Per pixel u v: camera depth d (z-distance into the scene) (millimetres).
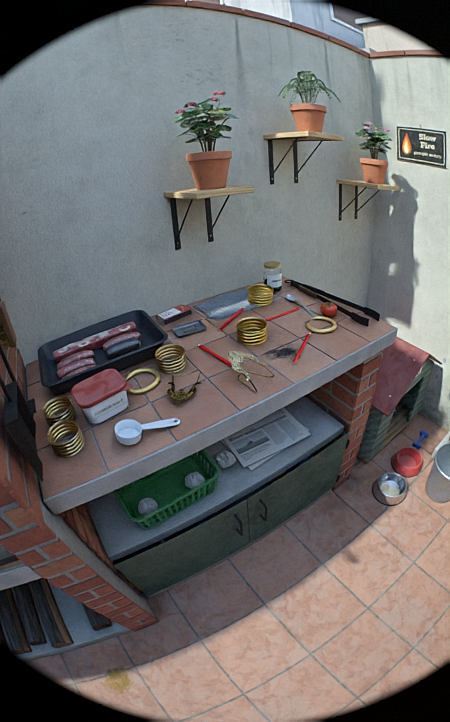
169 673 769
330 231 1516
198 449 732
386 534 1231
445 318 1500
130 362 912
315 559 1188
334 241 1562
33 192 758
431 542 1138
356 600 993
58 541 513
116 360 865
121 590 772
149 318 1056
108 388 731
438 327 1559
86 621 886
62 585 575
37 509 489
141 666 784
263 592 1082
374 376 1147
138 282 1114
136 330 1067
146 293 1152
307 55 949
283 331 1043
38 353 926
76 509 788
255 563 1201
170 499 1017
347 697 622
